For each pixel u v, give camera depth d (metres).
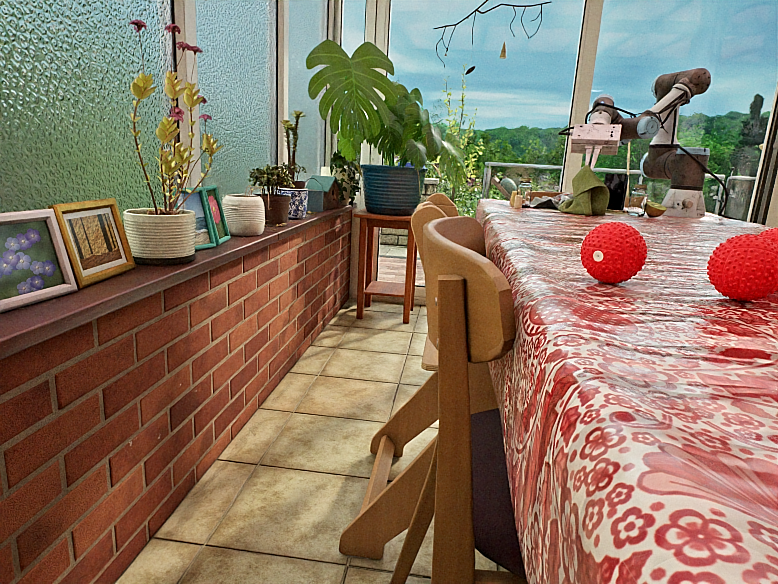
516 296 0.546
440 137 2.731
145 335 1.123
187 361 1.321
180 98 1.469
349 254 3.265
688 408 0.290
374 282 3.135
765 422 0.278
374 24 2.953
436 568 0.611
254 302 1.735
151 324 1.146
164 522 1.289
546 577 0.299
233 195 1.738
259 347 1.819
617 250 0.565
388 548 1.227
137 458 1.132
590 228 1.155
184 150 1.266
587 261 0.590
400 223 2.795
